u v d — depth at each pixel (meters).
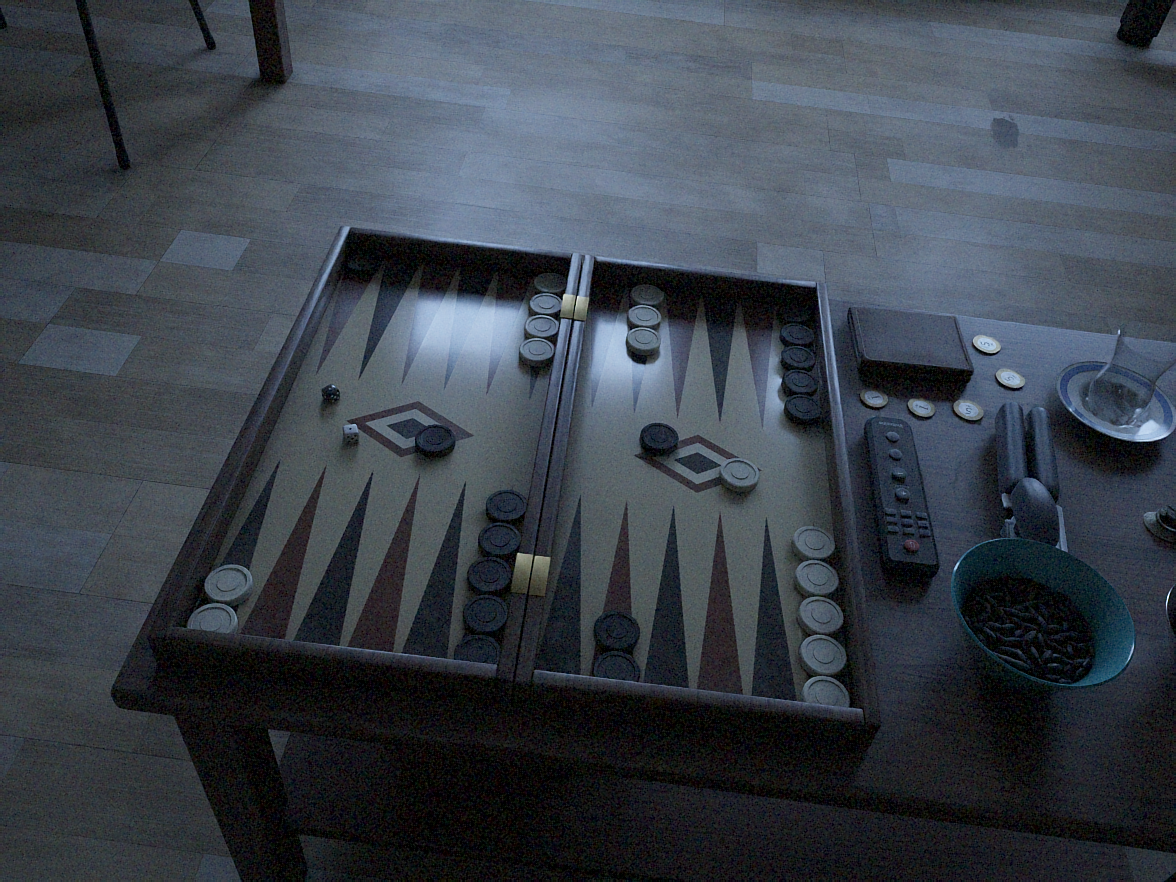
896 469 0.882
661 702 0.691
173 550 1.309
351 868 1.048
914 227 1.991
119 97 2.093
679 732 0.710
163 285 1.681
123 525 1.331
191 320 1.625
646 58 2.416
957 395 0.987
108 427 1.450
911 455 0.900
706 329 1.014
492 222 1.886
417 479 0.844
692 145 2.145
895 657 0.769
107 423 1.455
